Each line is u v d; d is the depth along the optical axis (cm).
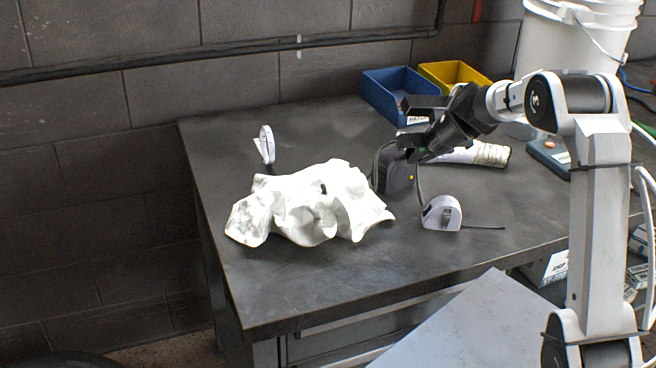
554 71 55.8
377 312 84.8
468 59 157.2
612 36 118.4
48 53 110.6
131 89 123.0
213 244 90.0
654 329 182.0
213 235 89.9
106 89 120.6
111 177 133.3
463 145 91.9
